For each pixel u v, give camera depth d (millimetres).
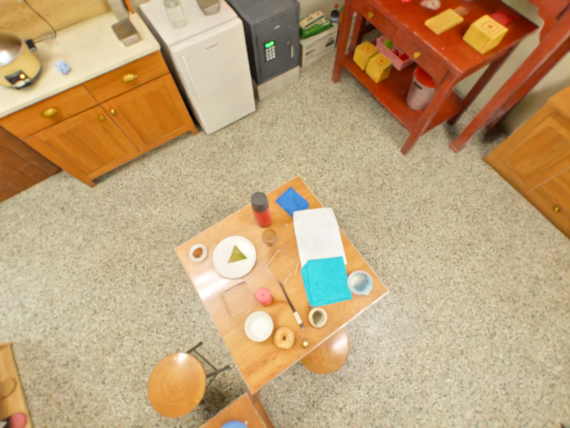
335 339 1483
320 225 1408
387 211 2225
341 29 2248
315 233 1393
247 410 1232
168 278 2033
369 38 2939
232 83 2148
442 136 2487
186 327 1913
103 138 1993
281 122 2543
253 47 2149
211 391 1776
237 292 1290
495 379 1801
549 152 1911
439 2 1804
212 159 2400
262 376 1166
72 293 1995
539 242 2133
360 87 2694
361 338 1888
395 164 2382
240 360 1188
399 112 2306
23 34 1658
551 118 1805
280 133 2499
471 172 2354
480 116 2066
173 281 2025
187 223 2188
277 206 1446
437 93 1819
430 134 2495
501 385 1788
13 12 1564
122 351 1859
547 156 1935
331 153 2422
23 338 1888
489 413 1734
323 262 1333
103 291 2000
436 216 2210
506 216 2210
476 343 1877
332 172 2354
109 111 1854
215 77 2019
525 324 1921
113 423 1714
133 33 1653
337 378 1802
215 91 2117
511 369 1821
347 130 2511
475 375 1809
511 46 1698
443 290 2003
